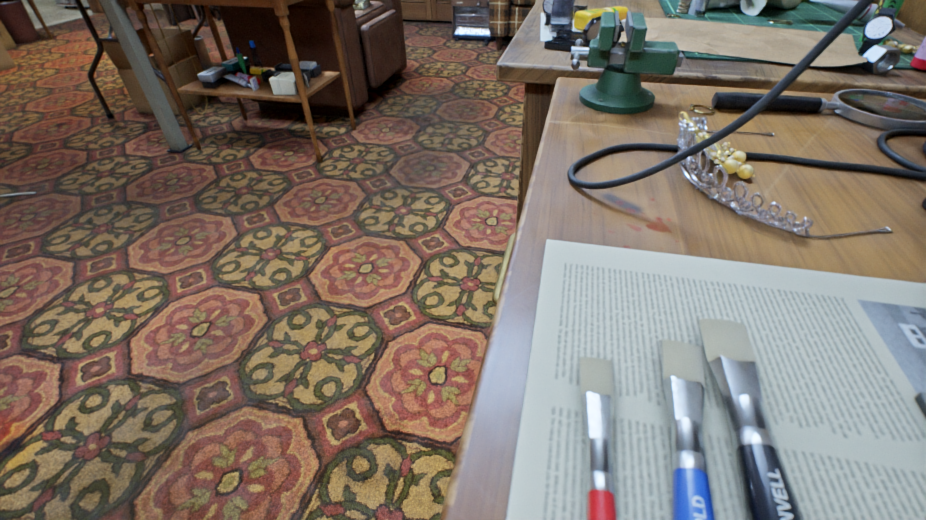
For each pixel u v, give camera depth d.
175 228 1.596
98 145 2.141
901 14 0.755
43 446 0.965
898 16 0.761
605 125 0.390
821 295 0.220
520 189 0.720
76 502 0.875
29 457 0.947
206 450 0.954
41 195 1.785
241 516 0.852
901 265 0.241
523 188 0.718
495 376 0.189
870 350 0.194
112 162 2.001
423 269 1.406
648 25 0.713
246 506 0.866
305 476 0.909
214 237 1.551
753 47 0.599
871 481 0.151
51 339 1.200
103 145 2.141
